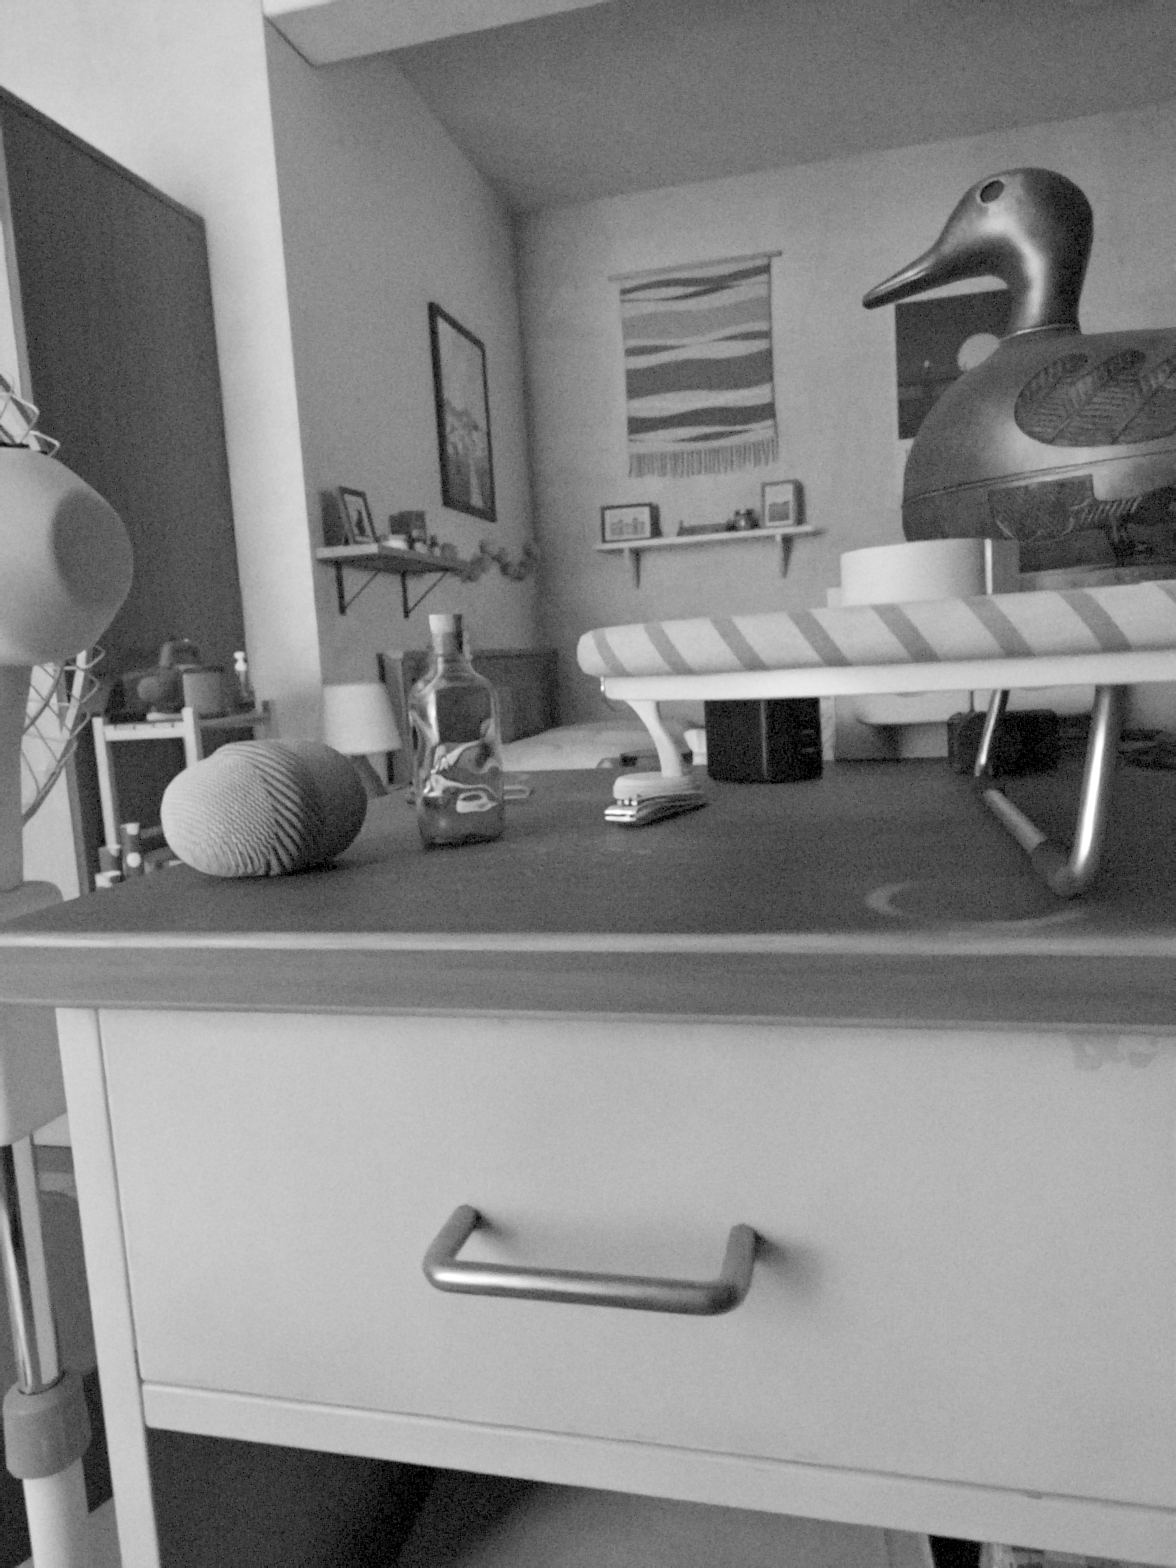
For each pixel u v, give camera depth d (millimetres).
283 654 2434
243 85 2291
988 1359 305
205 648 2297
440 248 3240
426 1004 310
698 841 434
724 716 622
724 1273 294
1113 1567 450
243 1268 363
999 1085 295
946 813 465
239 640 2426
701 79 3117
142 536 2104
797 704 600
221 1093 357
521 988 302
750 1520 521
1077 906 296
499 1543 516
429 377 3118
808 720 606
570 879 374
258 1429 374
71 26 2478
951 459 398
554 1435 346
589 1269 332
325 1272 355
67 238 1926
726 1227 319
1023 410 375
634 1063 320
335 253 2559
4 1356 947
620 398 3956
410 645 2918
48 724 1904
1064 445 366
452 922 322
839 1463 320
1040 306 402
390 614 2797
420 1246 345
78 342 1945
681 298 3841
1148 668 256
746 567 3920
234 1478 439
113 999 336
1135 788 504
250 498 2406
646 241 3864
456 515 3297
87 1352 944
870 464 3773
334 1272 355
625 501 3998
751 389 3822
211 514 2335
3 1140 568
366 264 2726
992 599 259
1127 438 354
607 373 3956
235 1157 358
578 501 4041
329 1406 367
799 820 471
